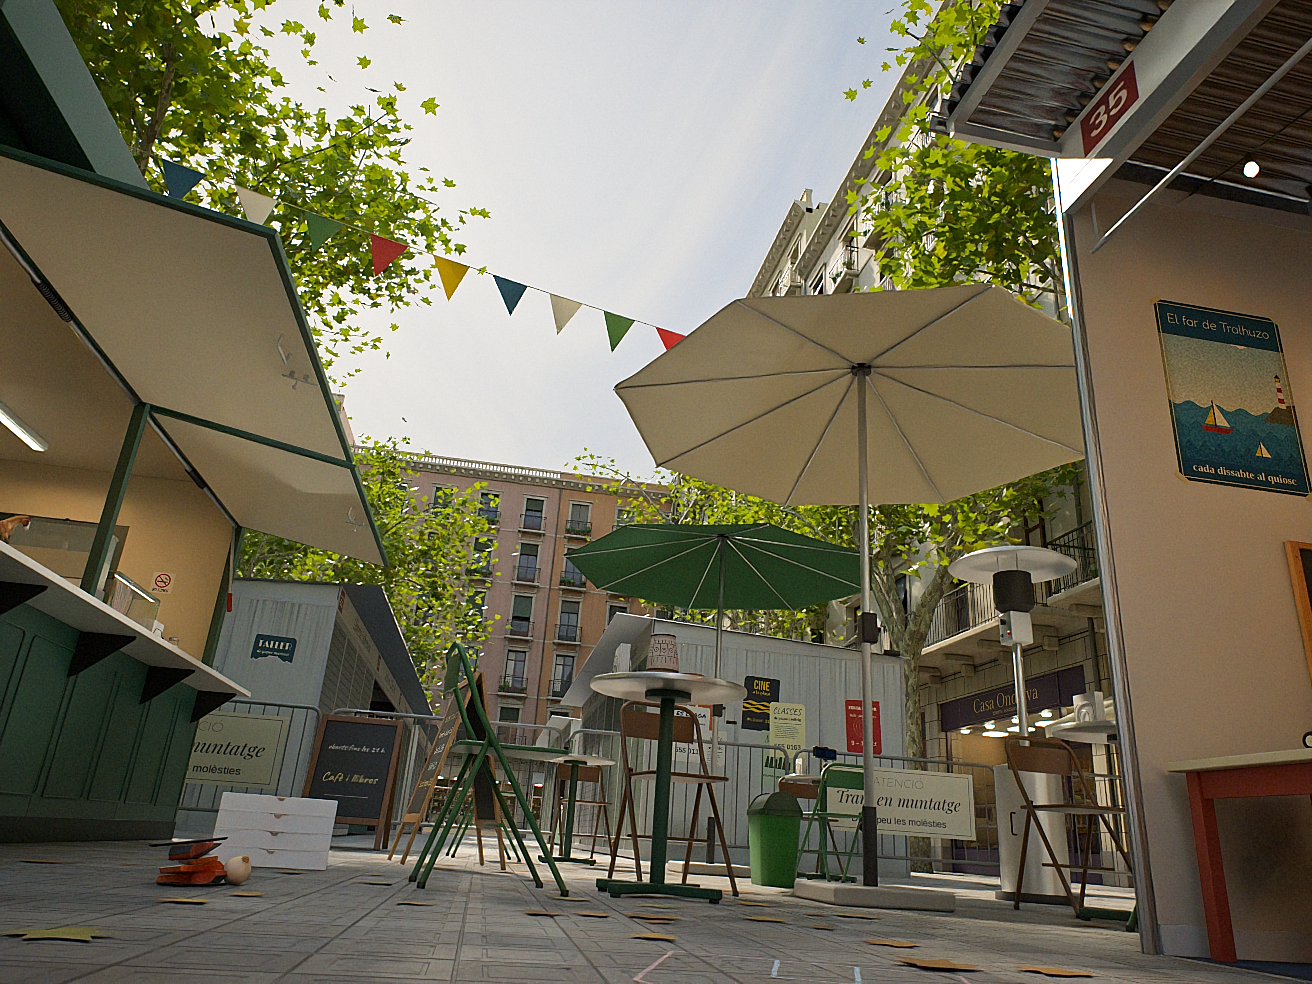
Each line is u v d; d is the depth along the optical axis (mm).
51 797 4231
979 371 4300
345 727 7096
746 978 1338
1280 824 2418
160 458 6331
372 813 6741
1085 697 3753
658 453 5052
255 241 3021
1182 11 2558
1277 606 2653
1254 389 2920
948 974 1554
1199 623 2585
